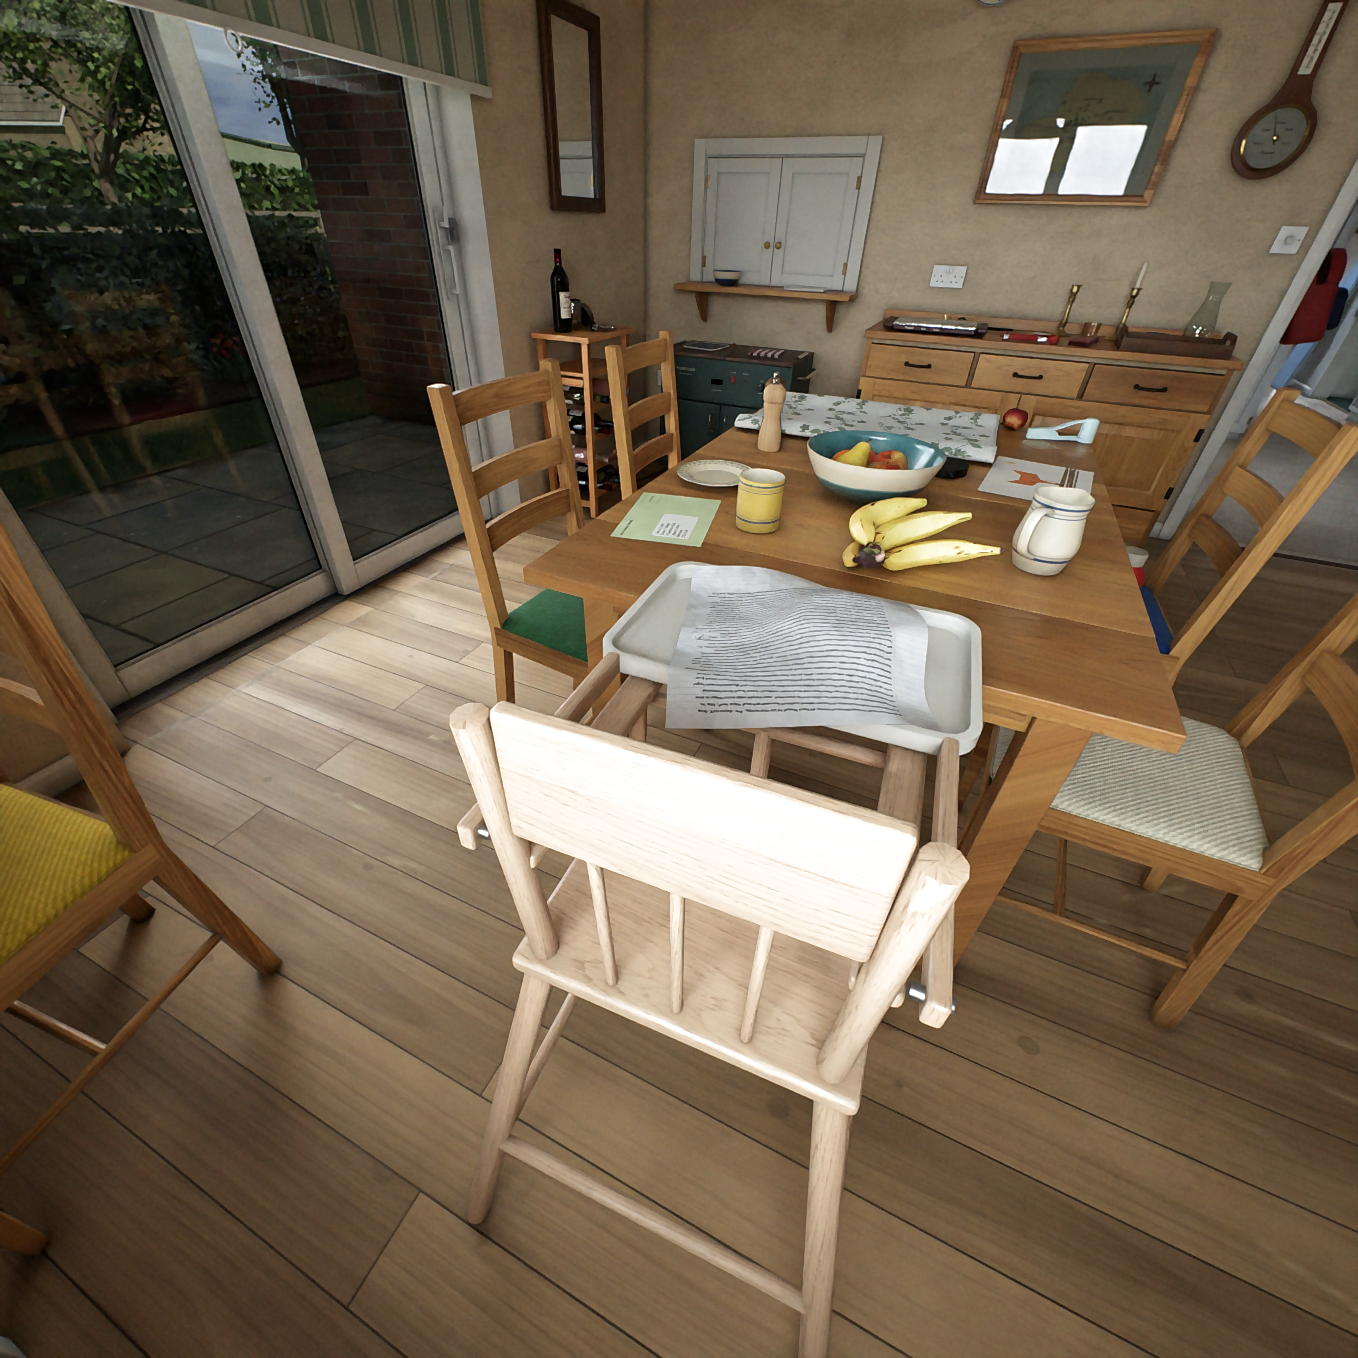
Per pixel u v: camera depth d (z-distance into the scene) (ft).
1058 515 3.074
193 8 4.434
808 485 4.329
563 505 5.079
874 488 3.772
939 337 8.558
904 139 8.775
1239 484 4.628
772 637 2.437
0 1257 2.836
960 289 9.409
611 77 8.920
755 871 1.301
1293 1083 3.562
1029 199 8.522
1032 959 4.131
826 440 4.292
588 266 9.617
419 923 4.228
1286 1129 3.376
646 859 1.427
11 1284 2.766
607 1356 2.637
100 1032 3.619
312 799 5.095
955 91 8.308
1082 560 3.443
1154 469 8.368
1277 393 4.434
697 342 10.855
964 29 7.975
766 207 9.919
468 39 6.523
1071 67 7.740
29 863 2.810
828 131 9.076
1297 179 7.483
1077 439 5.387
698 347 10.403
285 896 4.368
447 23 6.259
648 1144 3.247
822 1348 2.305
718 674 2.295
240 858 4.614
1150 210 8.135
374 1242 2.910
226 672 6.463
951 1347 2.684
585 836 1.470
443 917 4.268
